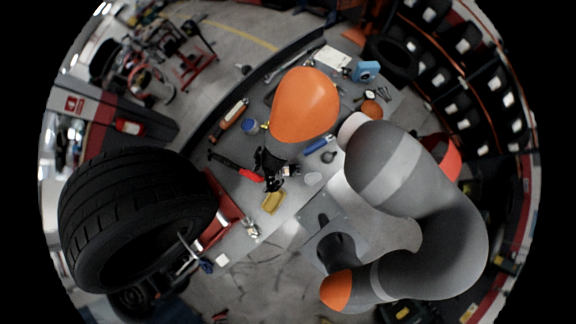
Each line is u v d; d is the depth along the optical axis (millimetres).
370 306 307
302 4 1425
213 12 1881
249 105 673
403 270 176
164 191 217
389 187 156
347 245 632
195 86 1744
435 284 96
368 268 302
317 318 1412
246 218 656
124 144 1072
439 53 657
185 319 1256
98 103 446
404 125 1373
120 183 146
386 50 991
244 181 663
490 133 541
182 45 1906
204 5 2003
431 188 134
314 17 1555
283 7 1514
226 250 666
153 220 191
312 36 606
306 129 240
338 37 1499
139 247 400
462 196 132
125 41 2553
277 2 1462
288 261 1494
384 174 157
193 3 2159
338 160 614
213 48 1753
